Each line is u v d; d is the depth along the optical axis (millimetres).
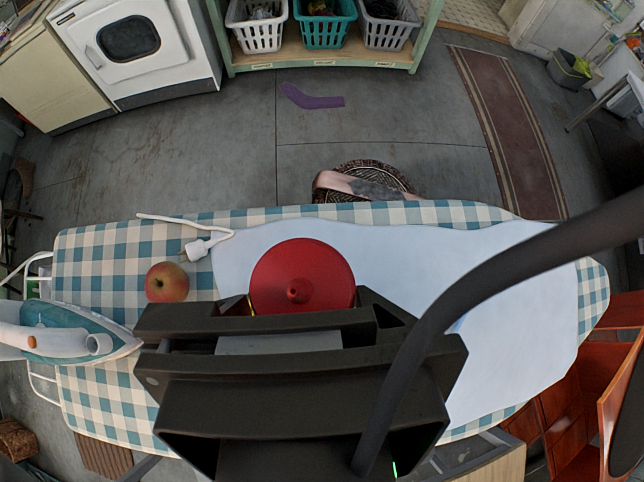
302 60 1416
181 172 1355
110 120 1432
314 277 130
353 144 1404
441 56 1588
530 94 1573
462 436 338
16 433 835
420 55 1364
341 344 84
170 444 67
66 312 317
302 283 112
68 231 388
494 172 1404
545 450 699
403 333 114
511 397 348
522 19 1429
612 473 336
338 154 1390
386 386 54
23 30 527
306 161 1378
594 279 392
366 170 957
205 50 1129
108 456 1014
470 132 1453
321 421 64
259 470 55
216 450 98
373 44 1367
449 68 1564
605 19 915
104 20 726
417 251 393
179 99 1457
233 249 388
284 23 1467
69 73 938
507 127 1476
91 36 775
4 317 249
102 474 973
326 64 1459
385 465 63
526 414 1041
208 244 376
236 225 396
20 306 291
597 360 637
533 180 1403
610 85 1414
